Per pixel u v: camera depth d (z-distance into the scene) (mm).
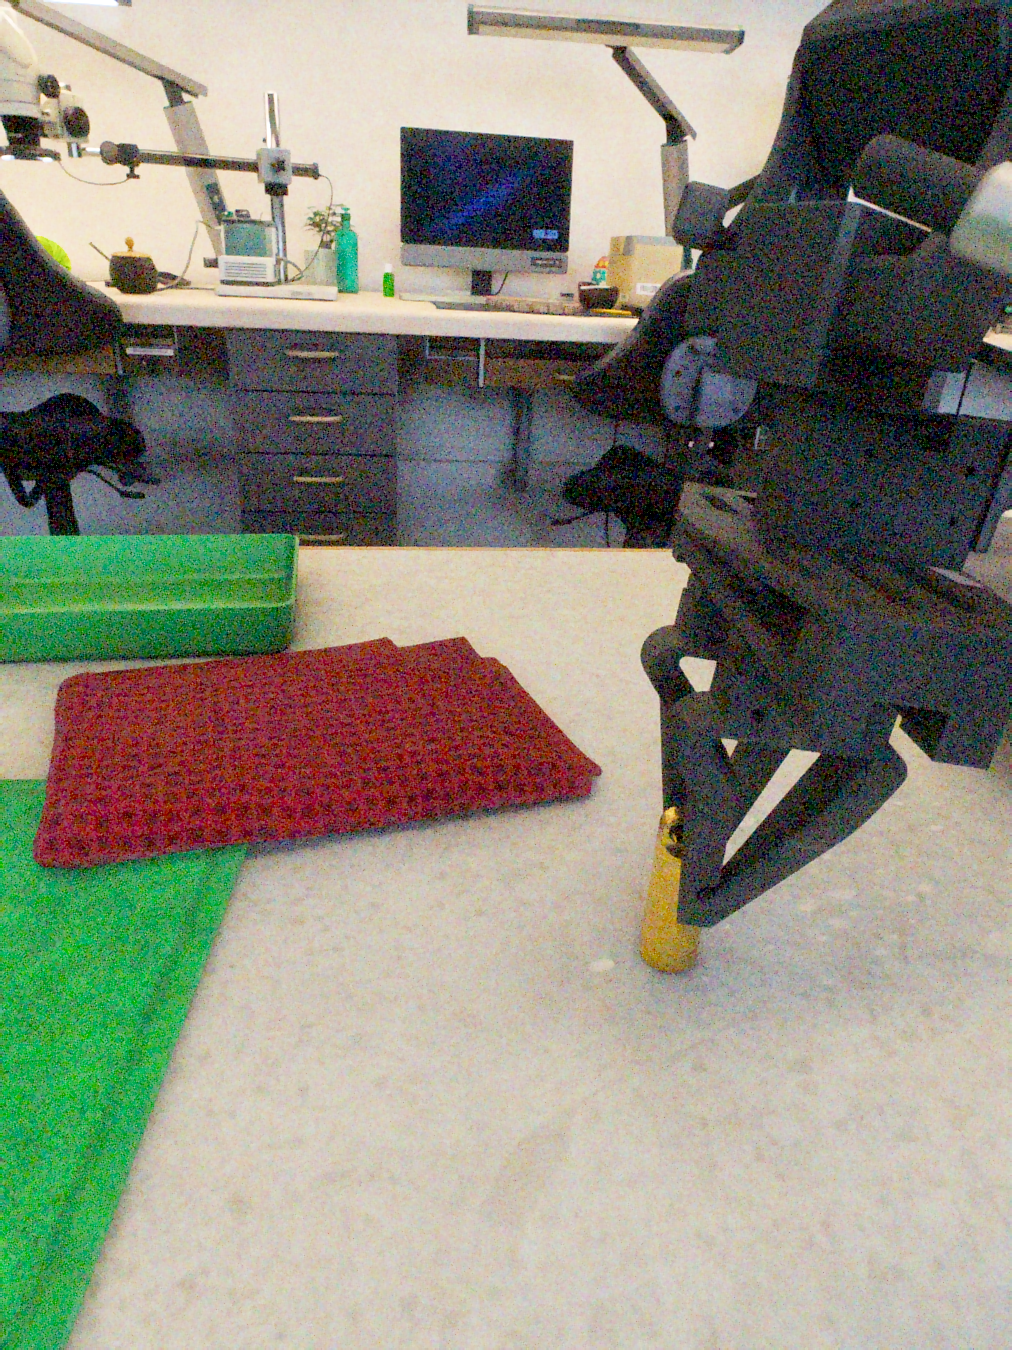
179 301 1786
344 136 2518
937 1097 222
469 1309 171
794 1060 230
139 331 1833
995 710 147
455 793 317
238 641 434
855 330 163
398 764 322
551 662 454
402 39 2430
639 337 1805
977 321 170
